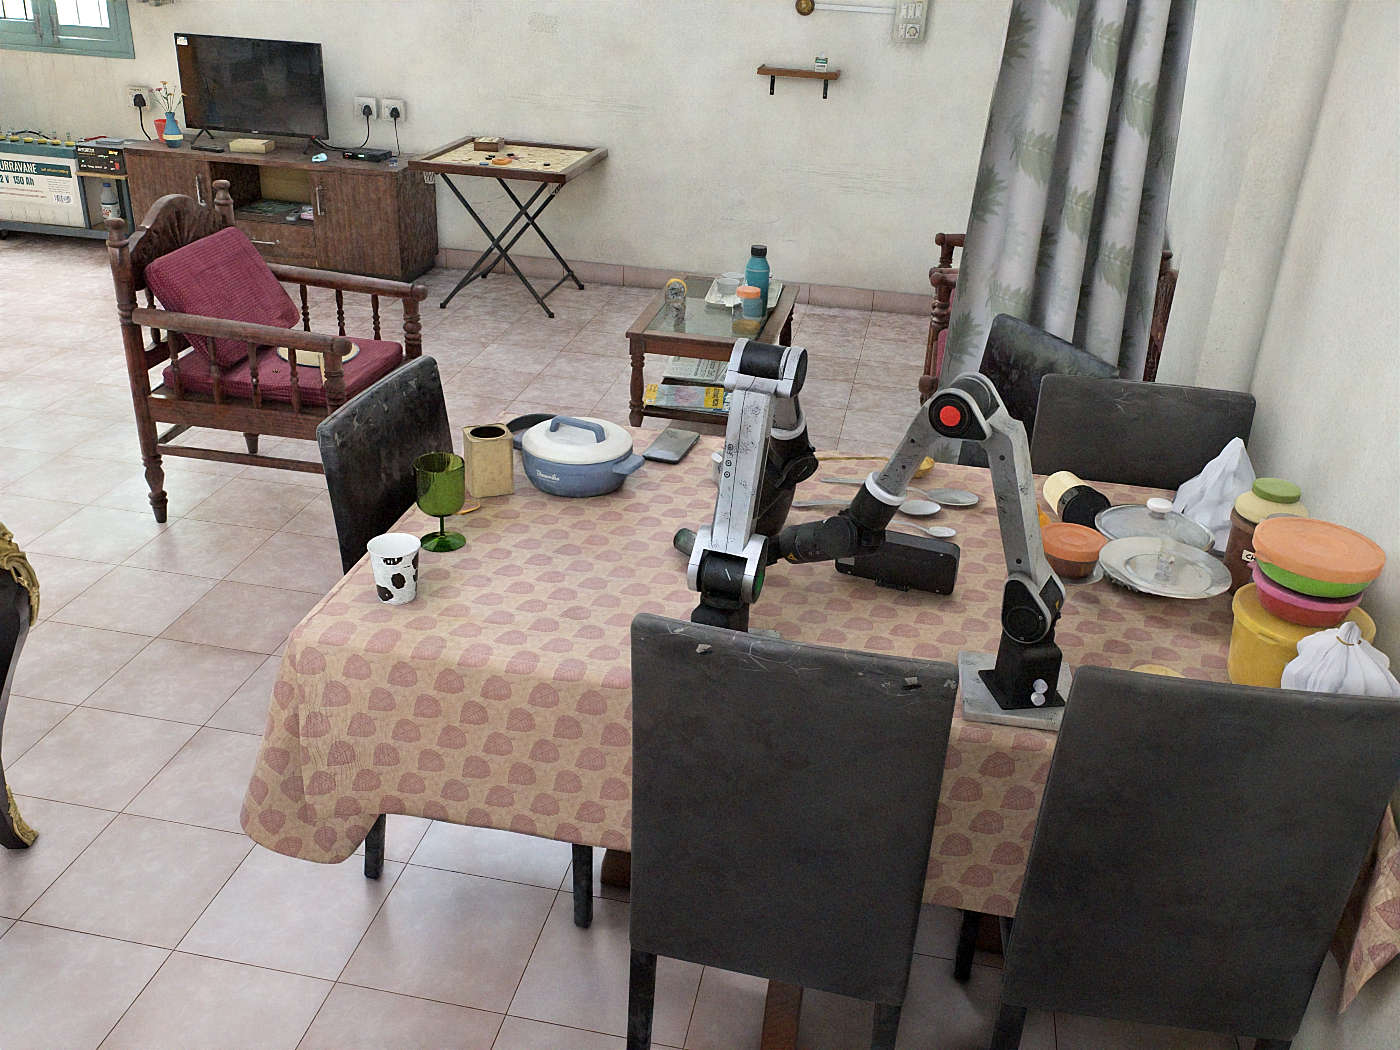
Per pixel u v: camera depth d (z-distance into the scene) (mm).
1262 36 2441
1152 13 2500
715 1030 2096
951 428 1547
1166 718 1434
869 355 5354
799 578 1965
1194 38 3725
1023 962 1668
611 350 5249
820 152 5705
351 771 1802
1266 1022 1663
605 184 5957
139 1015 2067
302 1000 2111
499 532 2057
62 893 2306
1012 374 2674
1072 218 2698
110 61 6168
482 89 5876
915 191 5698
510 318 5580
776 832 1600
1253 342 2588
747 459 1626
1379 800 1470
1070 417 2371
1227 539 2084
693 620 1662
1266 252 2509
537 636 1773
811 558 1773
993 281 2873
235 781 2617
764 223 5892
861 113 5599
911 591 1944
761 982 2195
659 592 1903
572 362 5089
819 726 1491
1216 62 3370
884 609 1890
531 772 1774
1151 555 1812
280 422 3430
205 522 3666
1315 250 2295
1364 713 1399
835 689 1454
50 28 6120
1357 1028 1678
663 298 4421
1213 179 2713
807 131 5676
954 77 5461
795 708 1483
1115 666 1775
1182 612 1926
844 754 1505
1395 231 1912
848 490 2274
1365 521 1882
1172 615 1916
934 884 1722
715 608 1662
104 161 6054
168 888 2330
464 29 5775
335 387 3338
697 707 1524
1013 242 2752
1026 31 2658
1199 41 3642
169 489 3852
